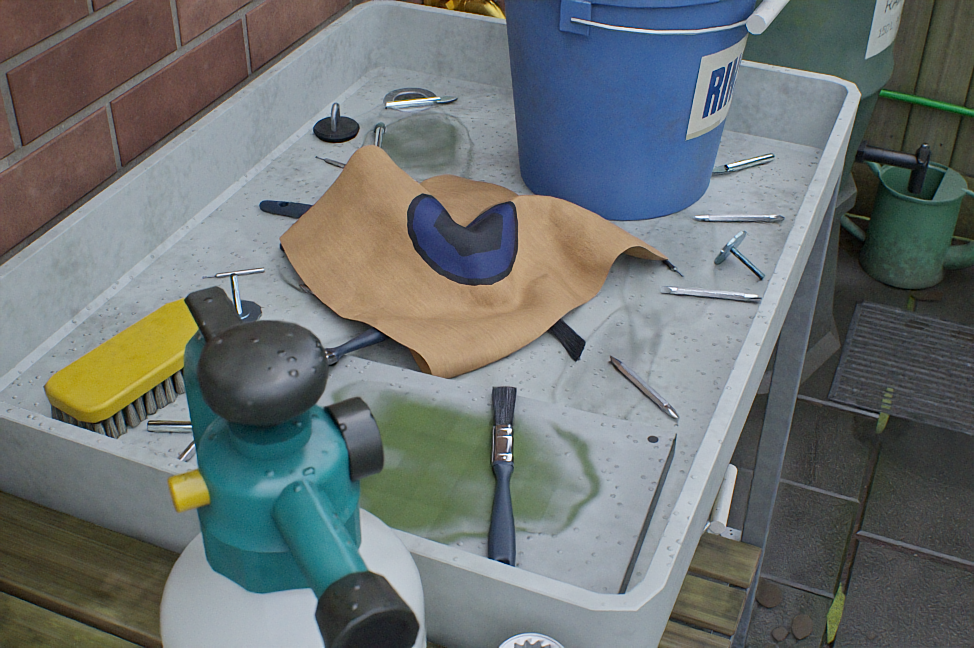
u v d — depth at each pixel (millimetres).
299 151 1210
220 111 1109
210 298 525
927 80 2476
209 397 447
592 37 990
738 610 1431
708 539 1523
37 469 781
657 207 1103
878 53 1887
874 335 2332
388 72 1361
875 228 2456
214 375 445
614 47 991
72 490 779
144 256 1042
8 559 745
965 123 2493
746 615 1599
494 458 804
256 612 491
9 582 733
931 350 2291
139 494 750
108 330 965
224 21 1217
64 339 955
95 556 748
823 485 1996
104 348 883
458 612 690
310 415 490
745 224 1106
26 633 699
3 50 939
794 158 1210
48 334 947
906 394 2188
